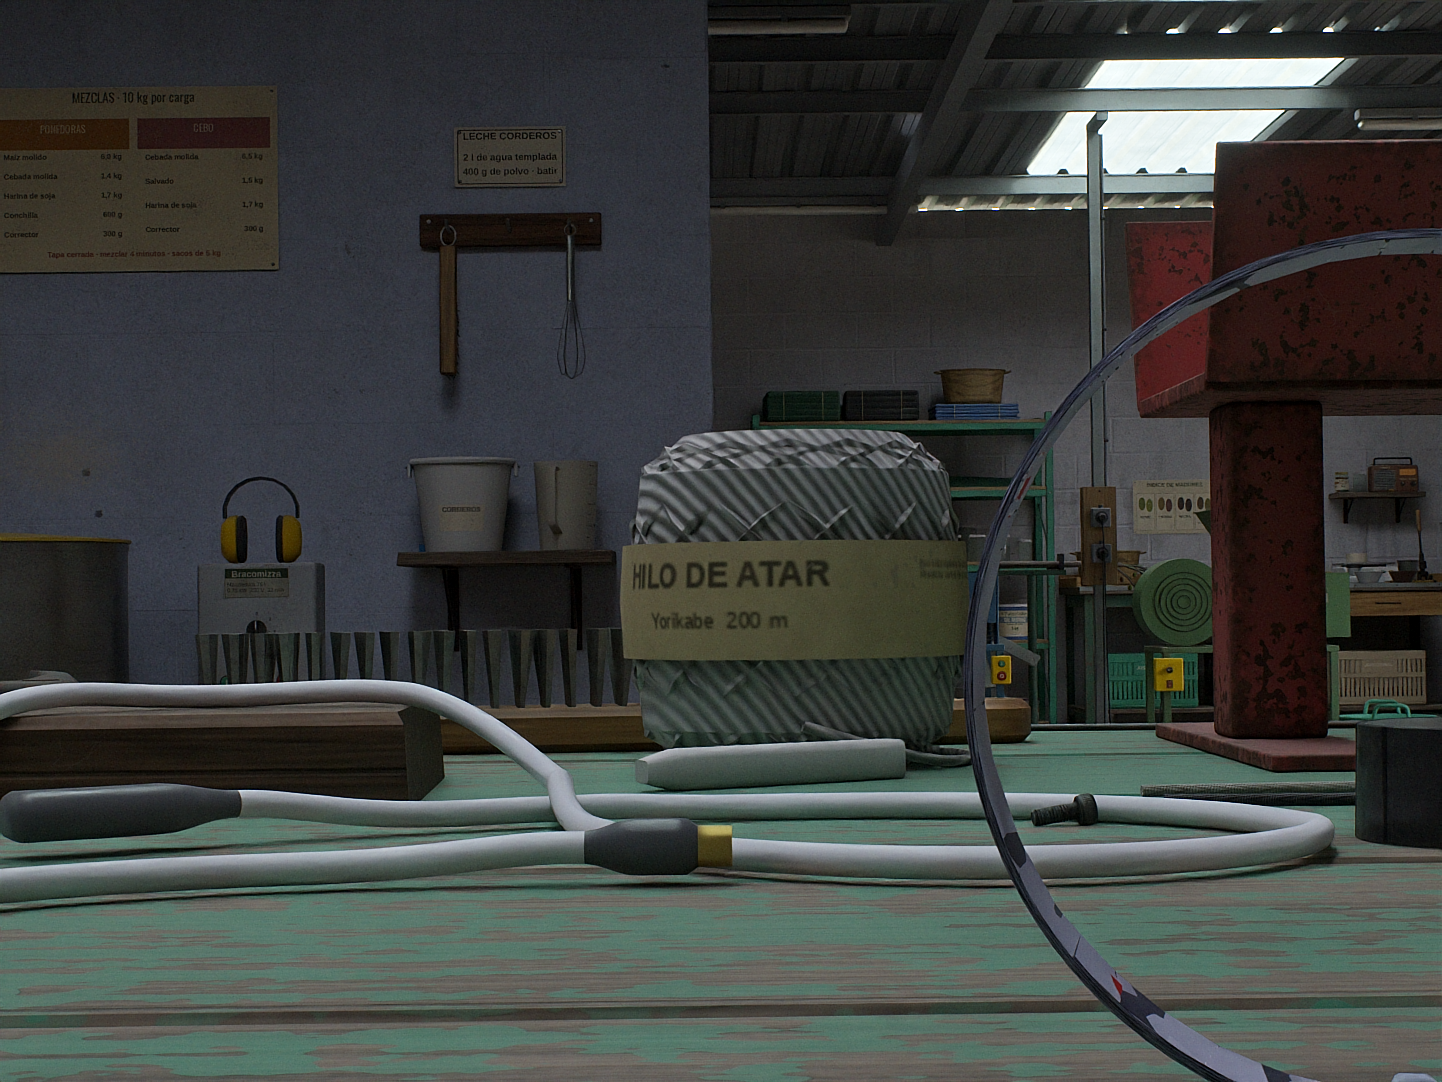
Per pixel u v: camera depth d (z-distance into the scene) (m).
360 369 5.367
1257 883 0.430
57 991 0.325
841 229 13.792
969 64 9.315
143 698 0.626
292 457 5.362
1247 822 0.517
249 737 0.600
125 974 0.340
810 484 0.712
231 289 5.368
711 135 11.938
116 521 5.356
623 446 5.368
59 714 0.613
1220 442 0.782
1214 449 0.791
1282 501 0.771
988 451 13.774
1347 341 0.725
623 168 5.381
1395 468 13.640
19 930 0.388
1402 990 0.313
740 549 0.710
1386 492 13.566
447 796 0.646
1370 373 0.728
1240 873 0.446
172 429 5.361
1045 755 0.789
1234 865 0.441
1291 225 0.715
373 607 5.357
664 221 5.380
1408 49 9.888
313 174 5.375
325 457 5.363
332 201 5.374
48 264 5.360
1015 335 13.788
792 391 13.291
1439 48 9.889
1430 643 13.772
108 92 5.369
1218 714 0.790
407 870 0.435
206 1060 0.275
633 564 0.739
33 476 5.356
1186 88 10.866
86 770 0.599
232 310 5.367
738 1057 0.273
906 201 12.331
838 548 0.708
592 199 5.380
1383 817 0.494
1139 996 0.238
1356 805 0.507
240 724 0.601
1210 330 0.724
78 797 0.497
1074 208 13.807
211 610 4.993
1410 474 13.634
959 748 0.772
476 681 5.355
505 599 5.359
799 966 0.339
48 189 5.364
